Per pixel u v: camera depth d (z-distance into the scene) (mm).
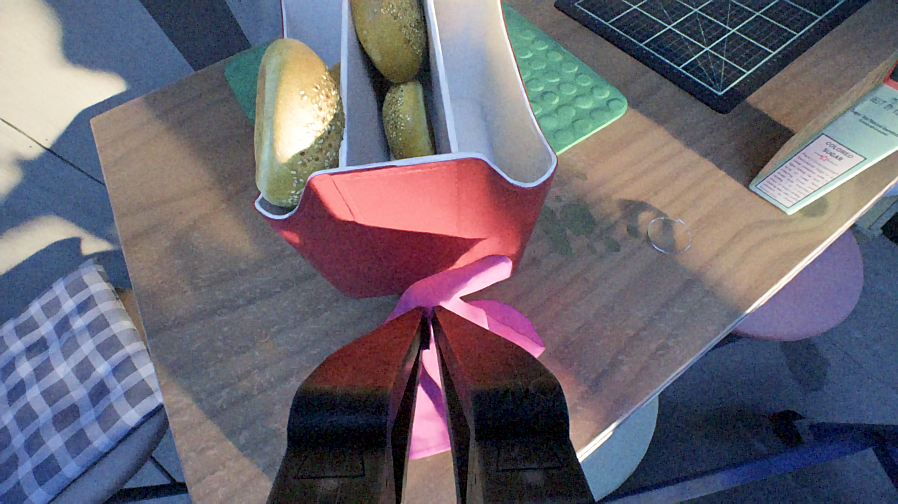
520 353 86
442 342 110
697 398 731
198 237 303
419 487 218
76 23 331
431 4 194
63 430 364
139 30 362
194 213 314
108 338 401
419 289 143
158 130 360
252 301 275
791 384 732
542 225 292
